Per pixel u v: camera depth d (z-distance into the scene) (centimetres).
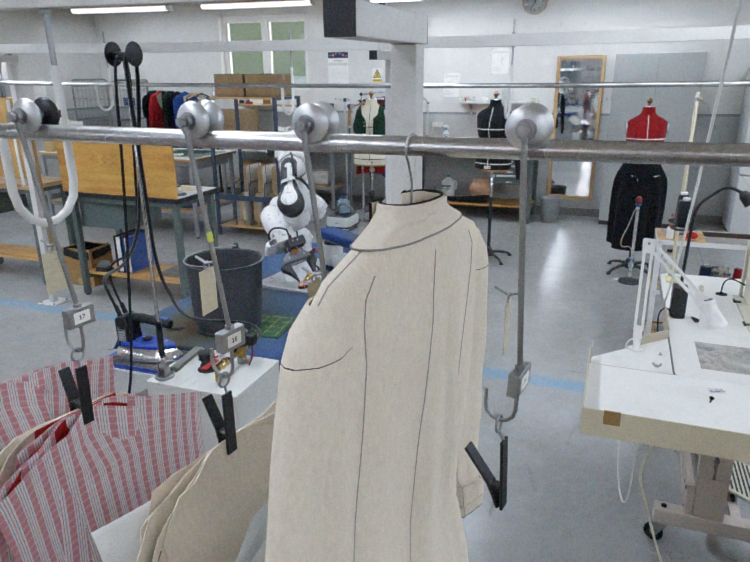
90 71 1004.5
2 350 450.9
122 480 124.1
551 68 795.9
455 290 93.9
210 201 542.0
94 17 1000.3
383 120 644.9
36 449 112.0
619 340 456.8
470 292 101.8
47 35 112.1
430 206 81.8
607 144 73.7
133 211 534.8
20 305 536.2
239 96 709.8
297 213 235.2
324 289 69.8
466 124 851.5
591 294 548.9
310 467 69.4
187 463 138.6
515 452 325.5
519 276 81.1
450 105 851.4
